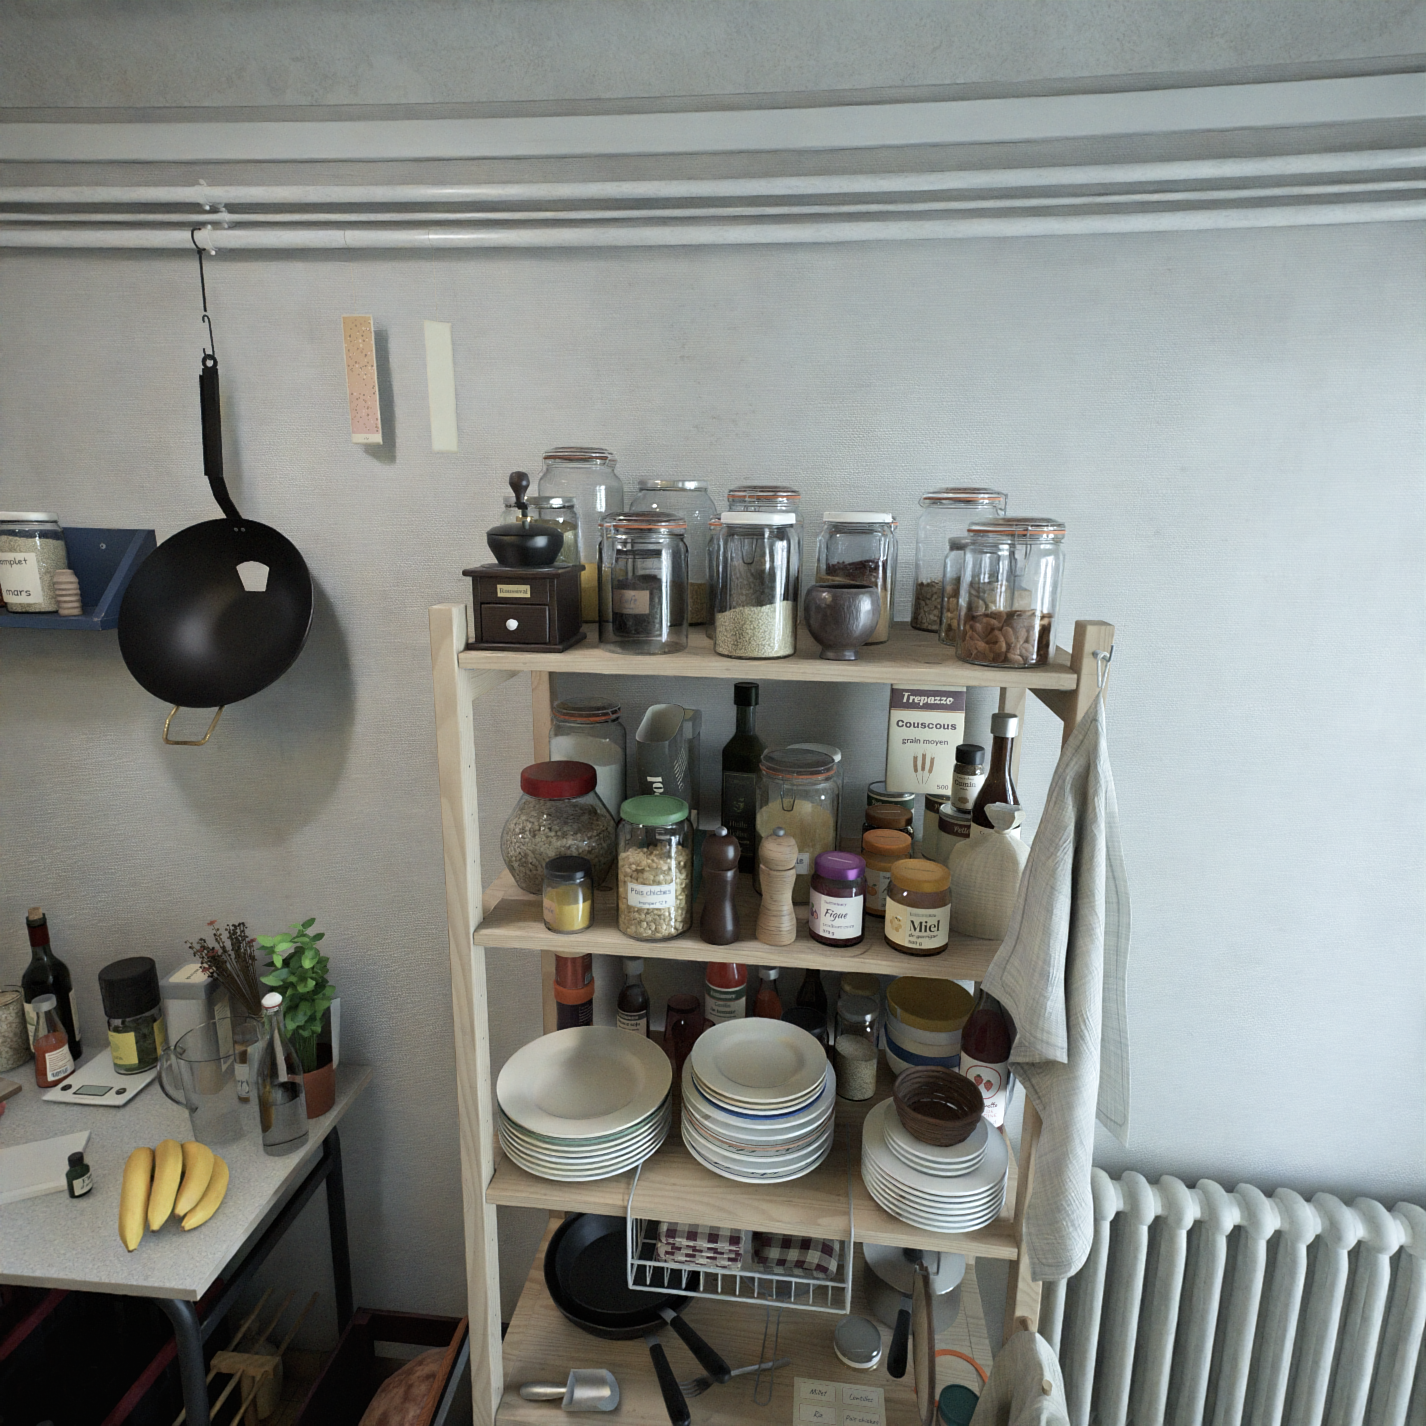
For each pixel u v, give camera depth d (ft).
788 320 4.467
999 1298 5.648
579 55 4.285
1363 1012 4.948
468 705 3.690
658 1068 4.547
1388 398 4.249
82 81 4.588
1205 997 5.034
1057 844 3.283
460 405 4.754
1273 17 3.948
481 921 3.941
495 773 5.225
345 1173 6.023
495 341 4.657
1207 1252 5.067
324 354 4.776
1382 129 4.017
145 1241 4.462
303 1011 5.091
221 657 5.060
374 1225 6.095
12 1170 4.867
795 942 3.780
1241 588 4.513
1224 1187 5.290
